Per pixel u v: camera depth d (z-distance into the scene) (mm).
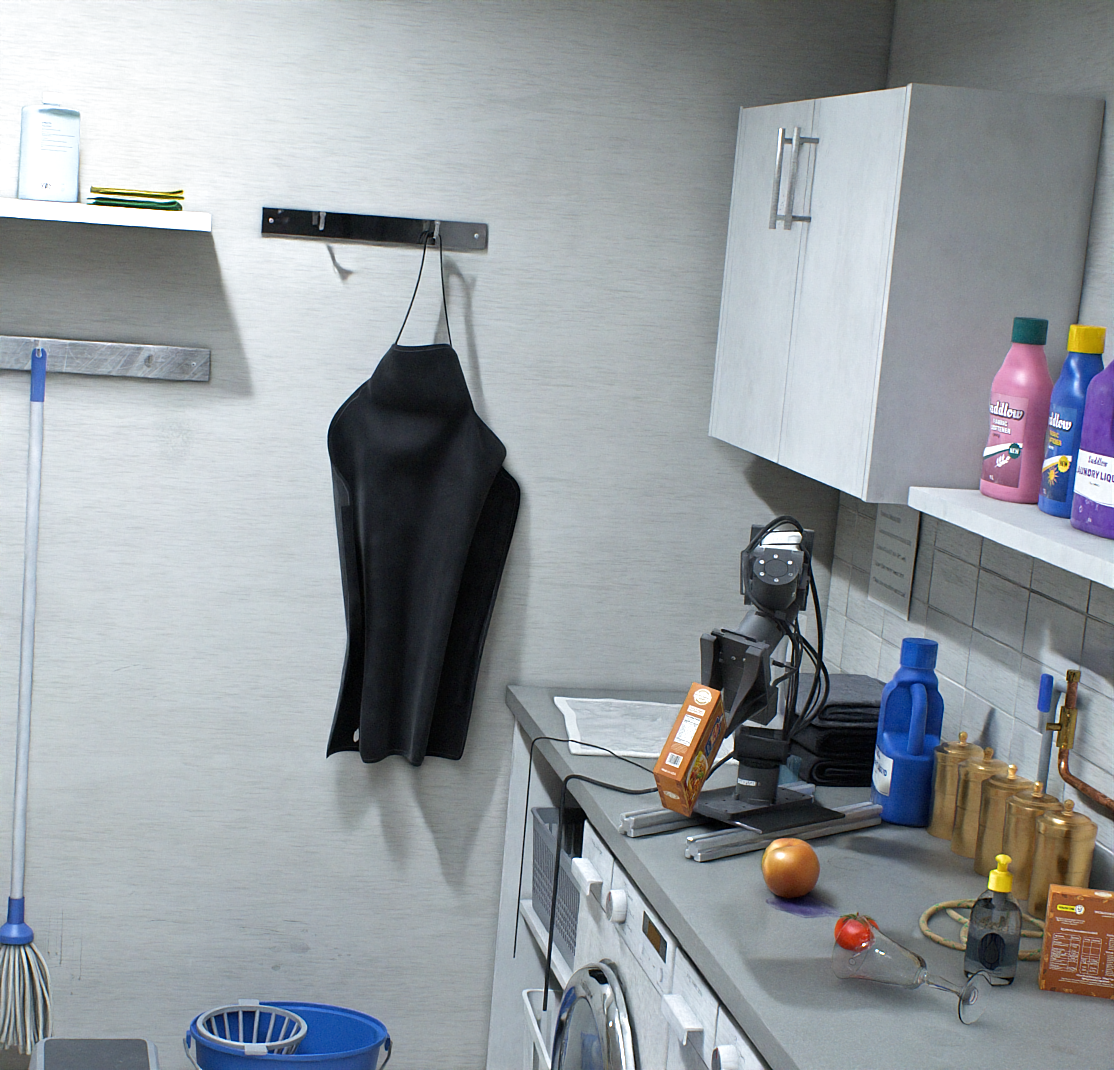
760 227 3820
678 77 4024
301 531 4077
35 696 4060
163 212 3715
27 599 3965
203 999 4220
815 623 4264
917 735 3352
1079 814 2958
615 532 4169
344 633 4126
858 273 3298
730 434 3945
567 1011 3449
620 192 4048
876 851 3228
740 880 3031
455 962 4284
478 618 4104
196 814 4149
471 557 4111
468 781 4218
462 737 4146
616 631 4206
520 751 4189
